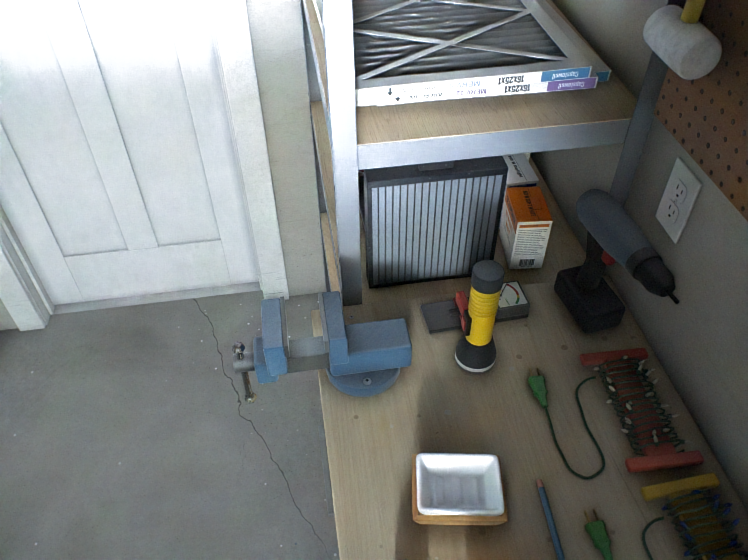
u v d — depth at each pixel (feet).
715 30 2.693
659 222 3.462
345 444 3.206
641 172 3.583
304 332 7.510
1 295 7.163
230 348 7.358
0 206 6.712
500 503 2.814
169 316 7.714
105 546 5.786
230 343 7.410
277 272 7.541
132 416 6.740
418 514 2.829
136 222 7.155
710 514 2.815
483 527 2.902
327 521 5.919
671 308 3.444
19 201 6.748
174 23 5.728
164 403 6.847
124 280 7.712
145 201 7.015
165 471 6.294
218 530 5.874
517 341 3.651
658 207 3.423
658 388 3.414
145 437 6.562
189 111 6.363
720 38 2.668
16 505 6.070
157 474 6.273
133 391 6.961
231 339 7.451
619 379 3.366
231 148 6.686
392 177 3.542
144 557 5.713
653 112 3.220
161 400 6.875
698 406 3.302
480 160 3.642
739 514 2.928
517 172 4.277
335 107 3.015
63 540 5.830
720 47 2.571
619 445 3.181
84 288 7.705
